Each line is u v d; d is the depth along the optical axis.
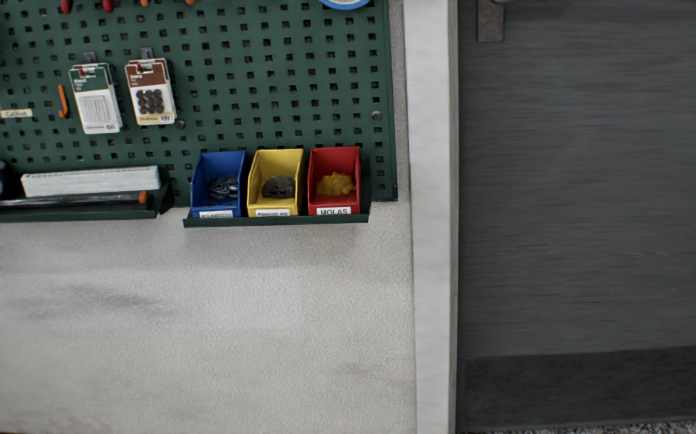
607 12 1.223
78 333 1.525
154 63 1.148
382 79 1.171
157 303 1.467
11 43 1.166
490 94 1.317
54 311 1.497
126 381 1.591
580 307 1.557
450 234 1.329
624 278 1.512
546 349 1.623
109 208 1.237
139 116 1.200
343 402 1.584
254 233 1.365
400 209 1.322
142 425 1.665
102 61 1.177
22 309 1.500
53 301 1.482
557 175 1.394
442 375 1.508
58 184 1.271
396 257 1.376
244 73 1.178
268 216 1.165
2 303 1.495
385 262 1.383
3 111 1.232
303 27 1.133
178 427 1.660
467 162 1.391
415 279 1.383
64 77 1.195
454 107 1.300
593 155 1.368
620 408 1.712
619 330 1.586
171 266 1.416
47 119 1.237
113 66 1.205
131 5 1.126
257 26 1.136
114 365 1.567
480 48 1.273
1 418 1.694
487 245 1.486
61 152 1.270
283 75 1.176
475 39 1.265
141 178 1.261
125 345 1.533
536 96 1.313
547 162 1.381
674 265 1.489
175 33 1.147
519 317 1.579
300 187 1.194
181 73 1.183
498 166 1.391
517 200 1.428
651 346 1.607
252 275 1.416
